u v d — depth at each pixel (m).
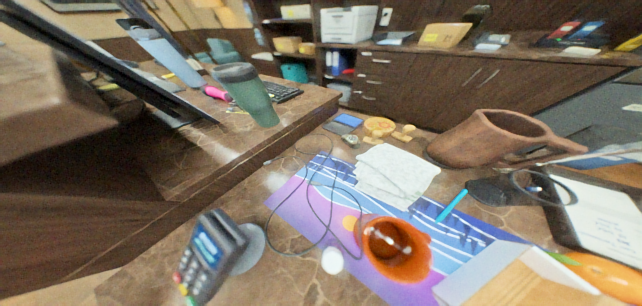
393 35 1.176
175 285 0.217
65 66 0.256
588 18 0.729
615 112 0.727
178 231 0.272
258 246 0.244
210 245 0.151
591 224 0.243
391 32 1.167
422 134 0.440
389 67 1.111
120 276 0.228
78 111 0.116
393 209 0.281
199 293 0.156
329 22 1.090
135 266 0.236
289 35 1.744
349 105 1.718
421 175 0.264
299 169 0.365
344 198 0.303
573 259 0.192
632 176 1.021
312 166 0.369
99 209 0.168
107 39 1.935
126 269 0.234
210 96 0.493
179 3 2.211
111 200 0.172
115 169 0.228
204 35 2.631
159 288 0.215
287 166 0.374
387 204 0.289
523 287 0.195
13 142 0.103
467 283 0.183
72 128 0.118
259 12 1.371
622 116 0.726
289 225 0.270
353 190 0.315
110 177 0.205
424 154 0.371
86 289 0.727
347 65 1.574
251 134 0.343
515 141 0.210
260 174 0.360
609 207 0.260
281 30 1.634
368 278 0.211
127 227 0.206
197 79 0.540
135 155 0.309
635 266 0.189
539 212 0.265
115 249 0.212
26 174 0.139
